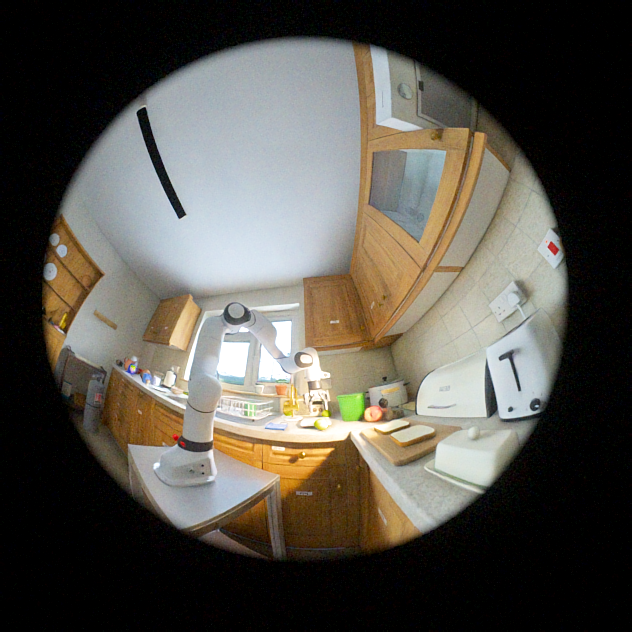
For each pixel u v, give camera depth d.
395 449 0.169
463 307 0.403
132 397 0.454
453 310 0.469
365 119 0.335
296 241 1.347
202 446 0.211
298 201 1.016
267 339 0.606
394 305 0.641
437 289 0.506
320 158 0.722
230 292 1.935
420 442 0.153
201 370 0.397
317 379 0.629
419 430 0.197
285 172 0.808
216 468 0.209
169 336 1.171
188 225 1.030
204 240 1.211
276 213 1.094
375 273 0.838
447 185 0.186
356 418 0.557
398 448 0.169
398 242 0.527
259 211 1.062
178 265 1.413
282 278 1.765
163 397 0.511
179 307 1.459
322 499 0.218
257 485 0.177
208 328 0.453
